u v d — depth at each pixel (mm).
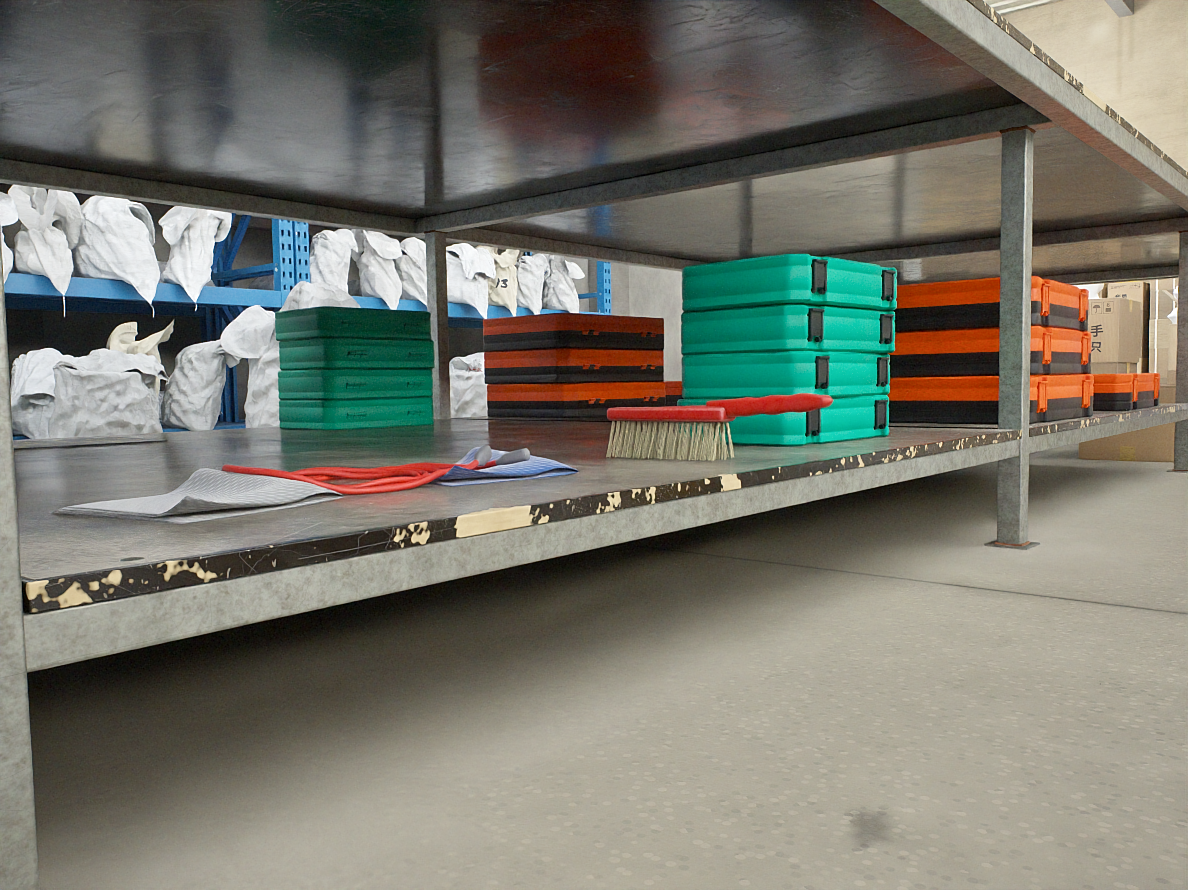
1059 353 1863
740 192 2293
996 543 1646
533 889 556
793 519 2001
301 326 2023
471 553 683
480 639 1103
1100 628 1105
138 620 506
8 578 454
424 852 602
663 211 2533
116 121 1597
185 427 3222
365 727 825
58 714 871
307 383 2028
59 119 1580
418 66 1347
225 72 1359
